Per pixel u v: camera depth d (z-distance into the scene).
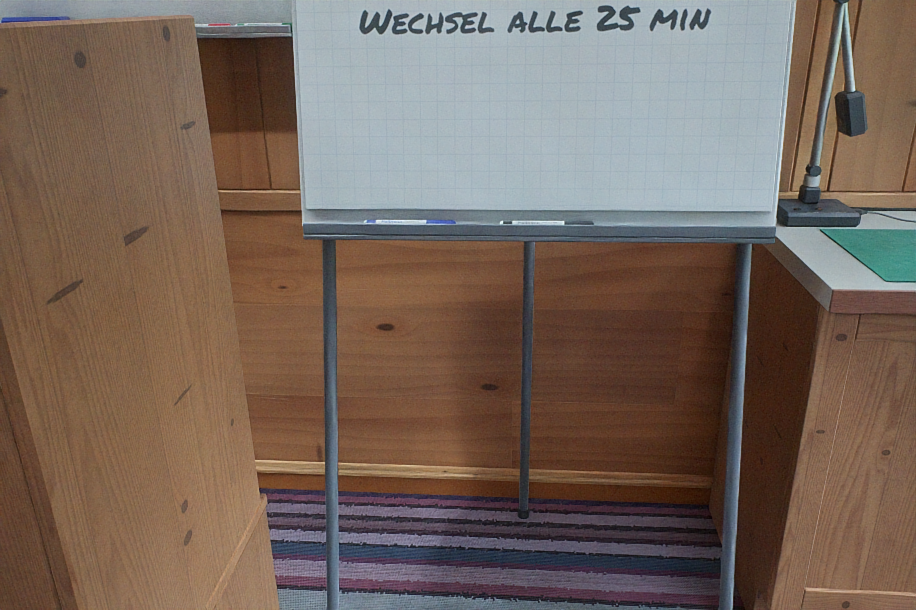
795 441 1.275
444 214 1.120
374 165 1.105
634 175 1.077
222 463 0.927
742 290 1.126
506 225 1.053
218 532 0.919
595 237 1.047
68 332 0.606
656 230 1.037
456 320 1.728
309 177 1.117
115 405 0.679
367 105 1.086
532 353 1.744
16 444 0.576
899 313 1.128
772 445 1.382
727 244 1.609
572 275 1.664
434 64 1.066
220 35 1.440
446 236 1.064
